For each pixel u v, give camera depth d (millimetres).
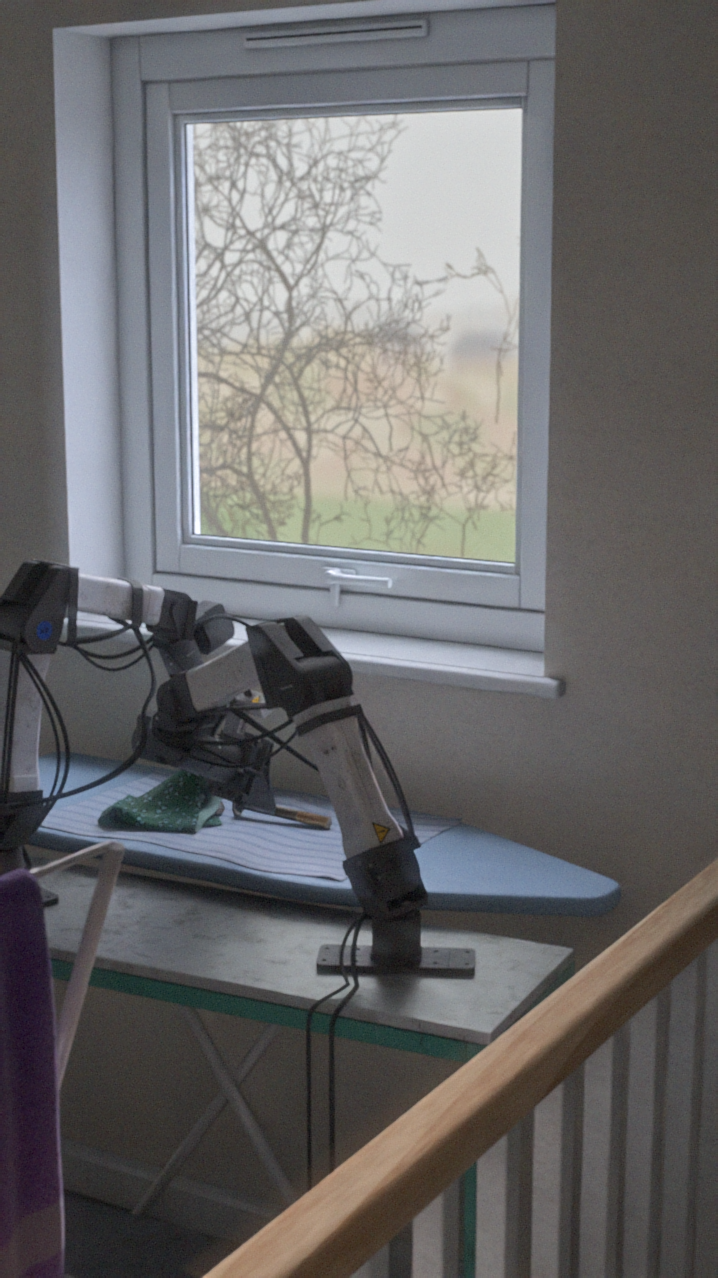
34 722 2548
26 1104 1282
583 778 2721
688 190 2474
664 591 2600
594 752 2703
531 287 2789
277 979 2262
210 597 3198
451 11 2764
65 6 2945
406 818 2311
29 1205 1297
